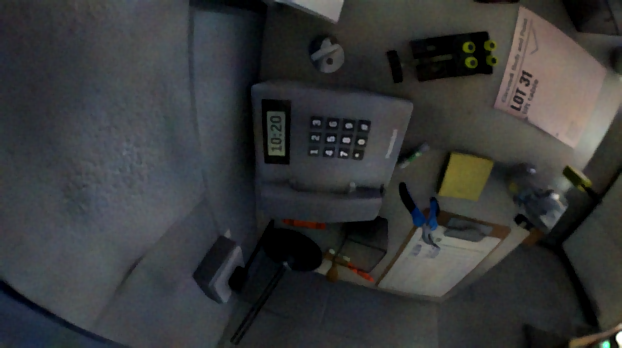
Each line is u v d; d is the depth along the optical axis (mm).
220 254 290
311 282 624
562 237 907
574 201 732
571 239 795
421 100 229
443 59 170
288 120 233
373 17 186
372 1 175
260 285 581
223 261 283
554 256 884
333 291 611
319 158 267
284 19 212
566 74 118
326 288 616
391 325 535
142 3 74
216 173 262
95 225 96
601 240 501
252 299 539
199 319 297
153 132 138
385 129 241
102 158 95
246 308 513
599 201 111
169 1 93
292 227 450
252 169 380
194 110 182
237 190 343
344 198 271
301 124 237
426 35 180
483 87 189
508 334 476
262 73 265
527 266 789
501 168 237
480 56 156
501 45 149
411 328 529
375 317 555
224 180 289
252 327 473
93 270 94
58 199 64
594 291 434
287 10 203
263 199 272
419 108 236
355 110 226
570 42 92
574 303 530
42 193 52
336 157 266
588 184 140
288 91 212
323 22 205
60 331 52
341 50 219
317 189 300
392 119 232
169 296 204
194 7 120
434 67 199
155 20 92
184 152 186
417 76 200
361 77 236
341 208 273
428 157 271
